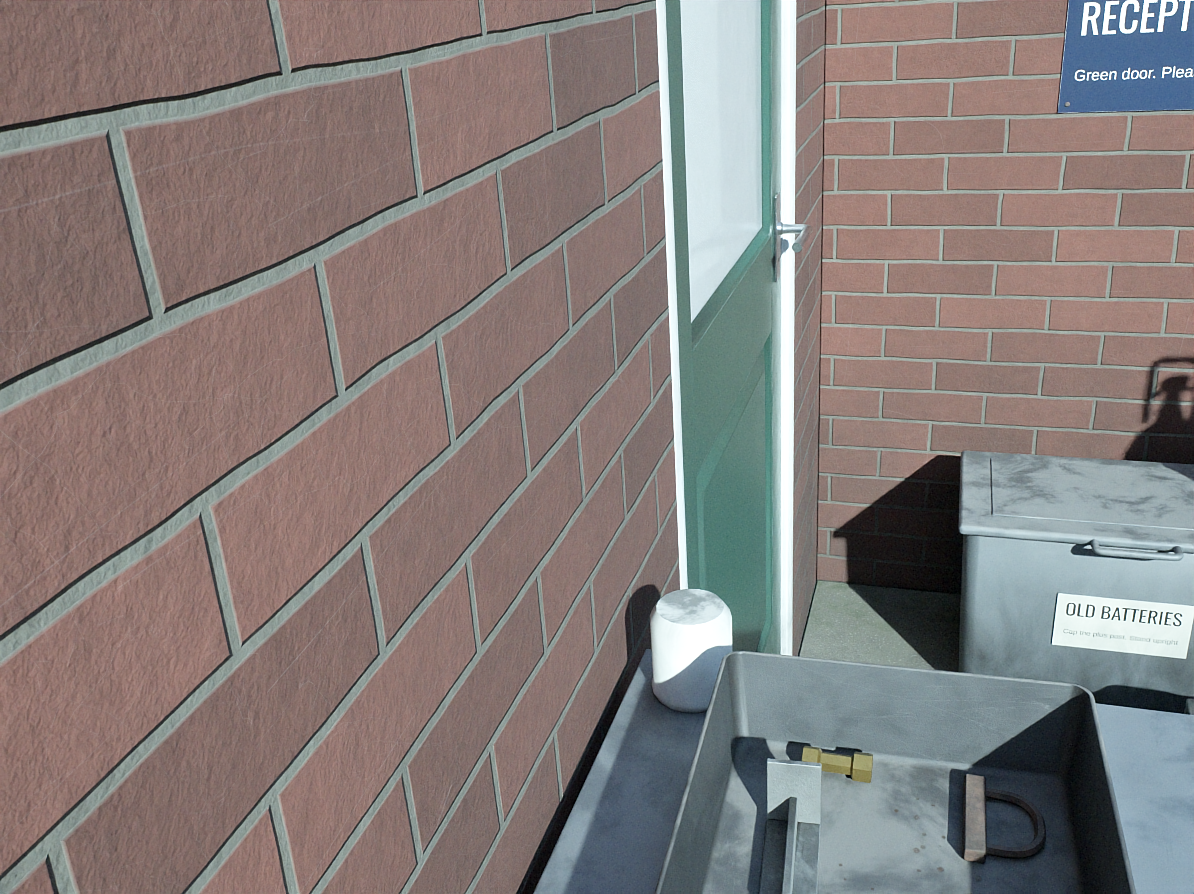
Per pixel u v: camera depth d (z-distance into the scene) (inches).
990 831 32.24
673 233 46.02
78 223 14.74
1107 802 28.74
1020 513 84.79
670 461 47.73
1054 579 84.08
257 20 18.16
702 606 38.27
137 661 16.37
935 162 90.46
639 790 35.11
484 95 26.91
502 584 30.03
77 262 14.77
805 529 98.17
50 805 14.91
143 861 16.78
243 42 17.85
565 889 31.55
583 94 33.87
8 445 13.86
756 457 74.68
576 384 34.97
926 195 91.71
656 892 26.66
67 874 15.29
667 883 27.31
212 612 18.01
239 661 18.80
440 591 26.28
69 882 15.34
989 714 33.90
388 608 23.83
